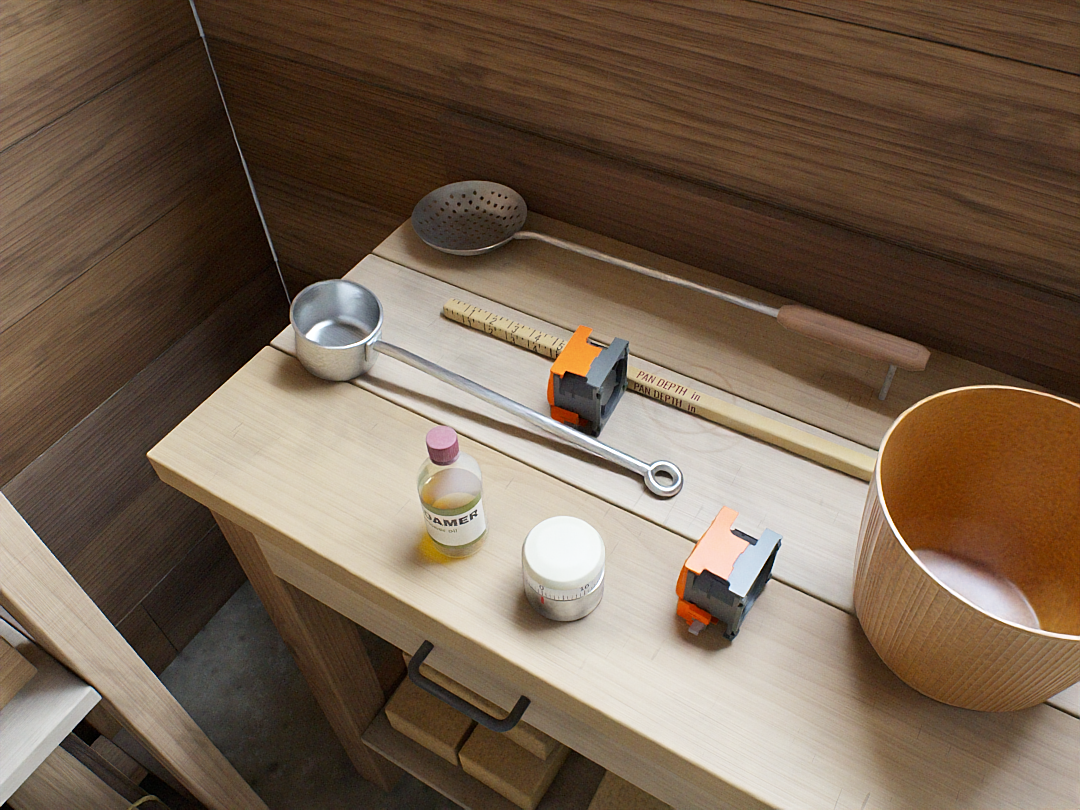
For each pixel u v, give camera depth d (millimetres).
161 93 1132
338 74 1068
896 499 660
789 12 731
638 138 899
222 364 1420
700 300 909
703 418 804
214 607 1640
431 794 1422
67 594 713
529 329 866
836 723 615
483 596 691
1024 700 560
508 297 922
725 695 631
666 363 851
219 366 1415
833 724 614
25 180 1016
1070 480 614
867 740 606
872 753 600
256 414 826
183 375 1354
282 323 1510
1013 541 671
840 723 615
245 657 1592
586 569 637
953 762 593
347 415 821
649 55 829
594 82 882
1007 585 673
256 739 1491
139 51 1084
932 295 812
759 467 765
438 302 921
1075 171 694
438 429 640
